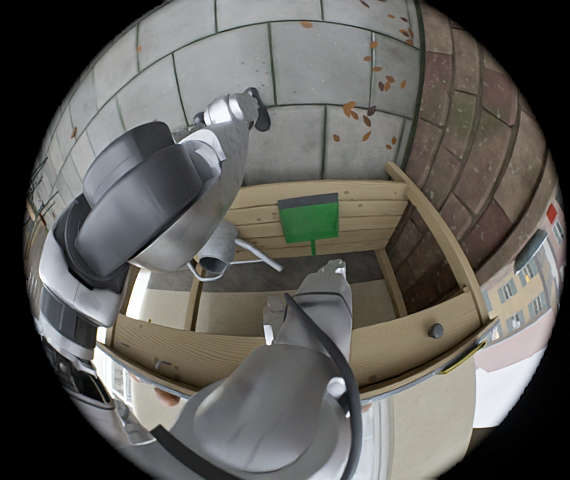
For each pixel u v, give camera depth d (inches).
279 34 10.72
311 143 26.42
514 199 6.11
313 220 29.15
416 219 28.25
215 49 11.08
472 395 11.88
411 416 16.56
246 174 30.39
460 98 8.67
